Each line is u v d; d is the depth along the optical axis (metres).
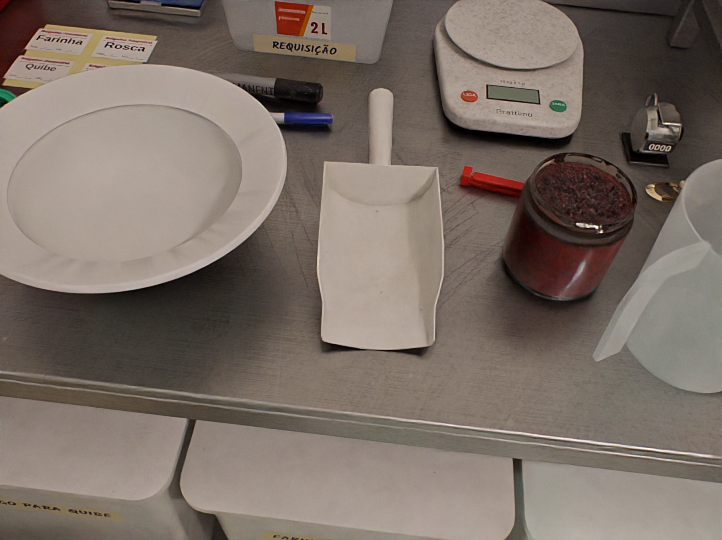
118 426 0.738
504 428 0.463
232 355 0.488
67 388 0.479
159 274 0.424
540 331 0.516
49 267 0.431
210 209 0.555
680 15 0.755
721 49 0.655
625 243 0.579
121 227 0.548
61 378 0.470
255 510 0.698
